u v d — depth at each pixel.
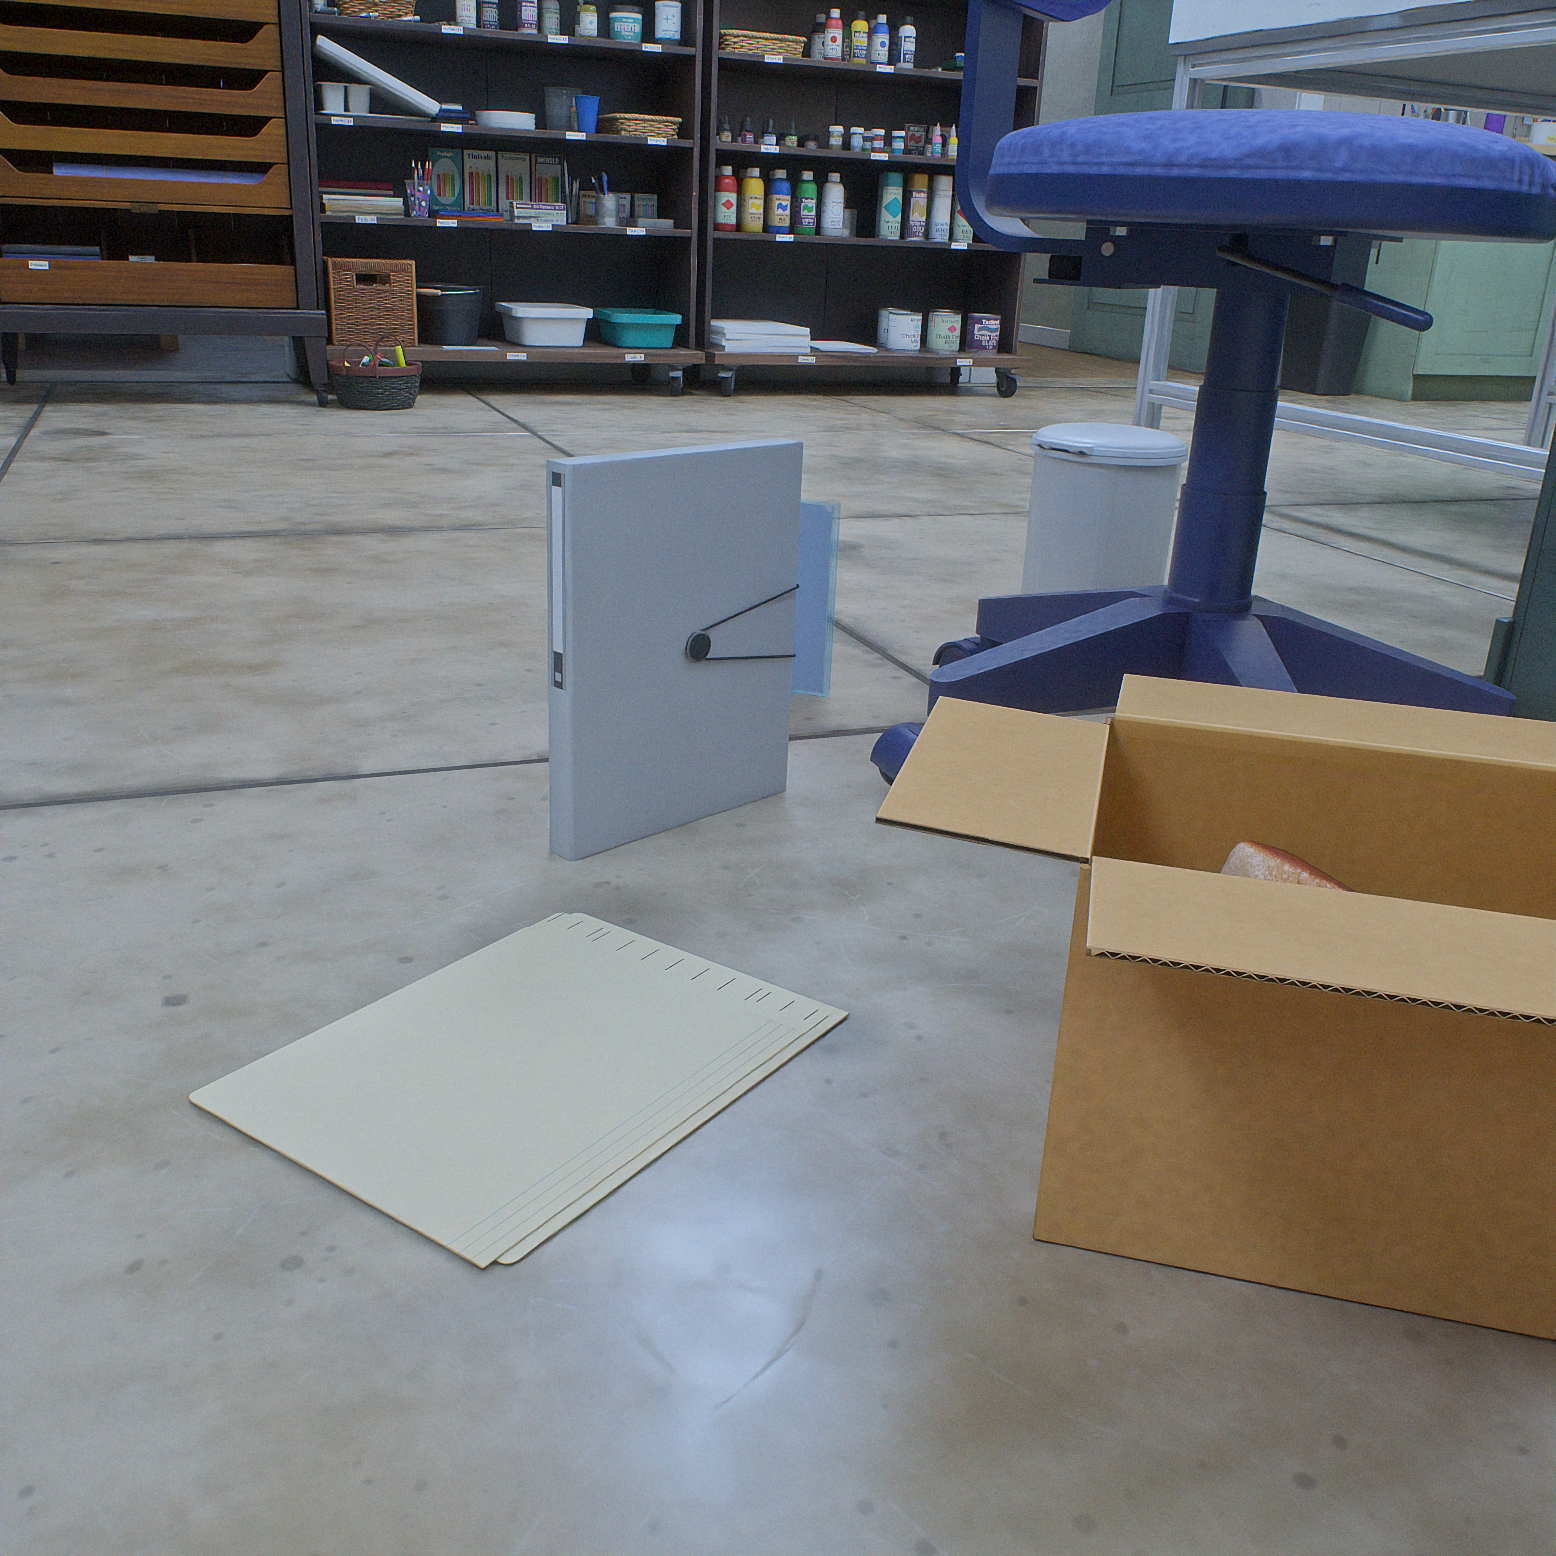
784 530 1.259
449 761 1.393
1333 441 4.109
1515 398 5.608
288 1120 0.826
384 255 4.373
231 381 4.297
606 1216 0.767
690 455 1.157
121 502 2.508
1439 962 0.584
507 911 1.098
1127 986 0.702
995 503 2.885
